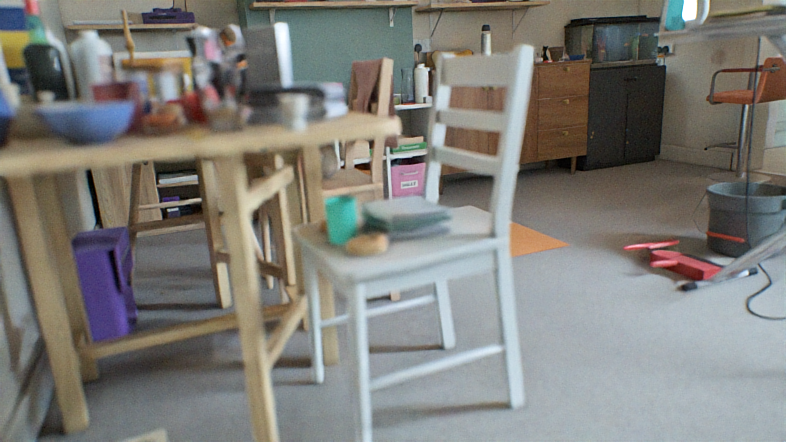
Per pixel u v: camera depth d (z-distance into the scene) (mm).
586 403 1404
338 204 1252
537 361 1608
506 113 1227
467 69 1390
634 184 3685
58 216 1527
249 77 1329
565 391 1458
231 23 3377
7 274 1427
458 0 3660
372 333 1835
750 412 1343
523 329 1802
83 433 1414
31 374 1476
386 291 1184
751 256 1893
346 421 1387
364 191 1950
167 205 2640
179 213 3251
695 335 1708
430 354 1680
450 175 4145
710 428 1293
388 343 1762
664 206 3125
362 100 2061
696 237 2584
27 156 825
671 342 1674
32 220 1282
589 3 4284
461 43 3962
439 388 1502
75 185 2593
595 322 1822
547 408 1392
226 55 1827
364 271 1120
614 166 4290
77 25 2884
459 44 3958
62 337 1359
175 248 2895
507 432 1312
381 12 3397
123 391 1589
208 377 1631
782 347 1619
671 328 1757
